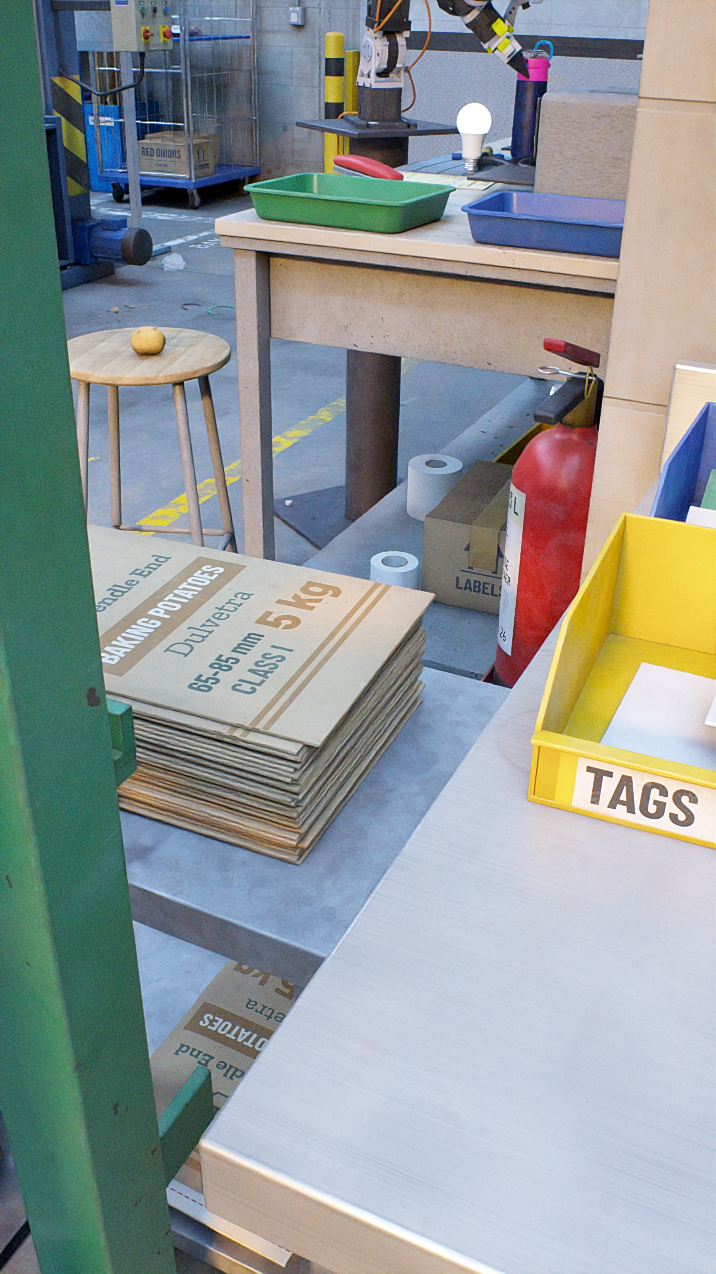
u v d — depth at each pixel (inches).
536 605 49.12
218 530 91.69
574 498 46.23
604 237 55.41
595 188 65.94
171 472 124.44
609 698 23.58
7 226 12.40
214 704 33.04
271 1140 14.55
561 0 240.35
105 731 16.53
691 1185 14.04
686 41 30.54
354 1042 15.96
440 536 75.68
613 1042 16.02
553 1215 13.68
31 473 13.75
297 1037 16.02
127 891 18.17
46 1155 19.65
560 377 61.36
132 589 39.20
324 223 61.68
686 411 33.59
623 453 36.69
